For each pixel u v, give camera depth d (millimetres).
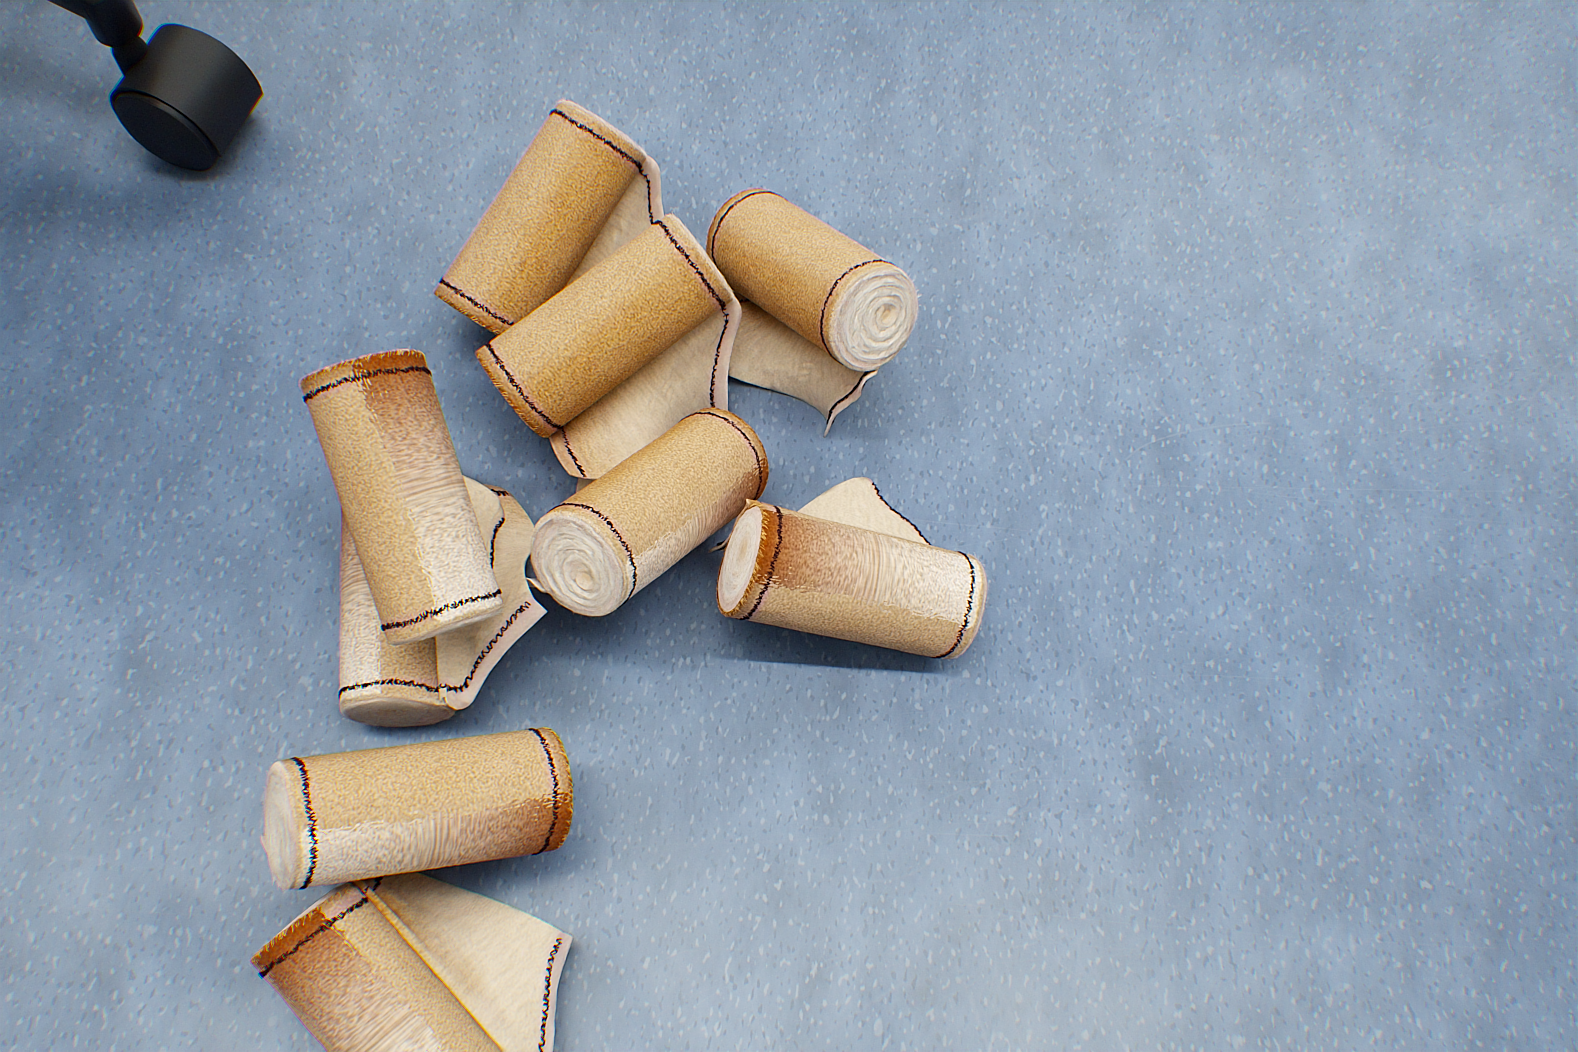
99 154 693
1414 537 655
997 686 619
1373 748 618
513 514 622
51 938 563
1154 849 598
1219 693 623
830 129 720
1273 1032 574
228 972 561
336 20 729
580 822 589
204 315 665
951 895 586
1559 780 617
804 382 654
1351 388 682
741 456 601
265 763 591
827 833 593
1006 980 576
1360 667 631
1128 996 576
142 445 640
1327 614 639
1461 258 712
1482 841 606
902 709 614
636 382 636
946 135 722
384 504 518
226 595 616
